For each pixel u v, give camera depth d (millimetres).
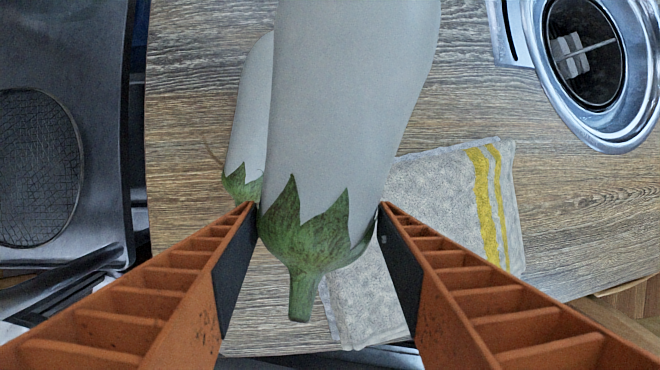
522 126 385
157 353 52
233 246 109
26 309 497
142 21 687
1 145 449
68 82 468
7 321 450
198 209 330
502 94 380
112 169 487
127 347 61
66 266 332
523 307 76
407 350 987
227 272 100
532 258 392
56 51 462
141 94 800
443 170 327
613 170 415
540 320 64
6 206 444
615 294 947
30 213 452
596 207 410
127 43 474
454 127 370
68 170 473
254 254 340
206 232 116
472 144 361
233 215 137
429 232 119
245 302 339
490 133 378
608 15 455
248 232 134
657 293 795
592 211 409
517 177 385
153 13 316
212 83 329
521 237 371
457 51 369
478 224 343
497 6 376
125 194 479
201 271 84
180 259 95
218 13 327
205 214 331
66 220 474
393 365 970
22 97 453
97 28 473
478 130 375
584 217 406
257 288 341
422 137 364
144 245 990
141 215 811
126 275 77
